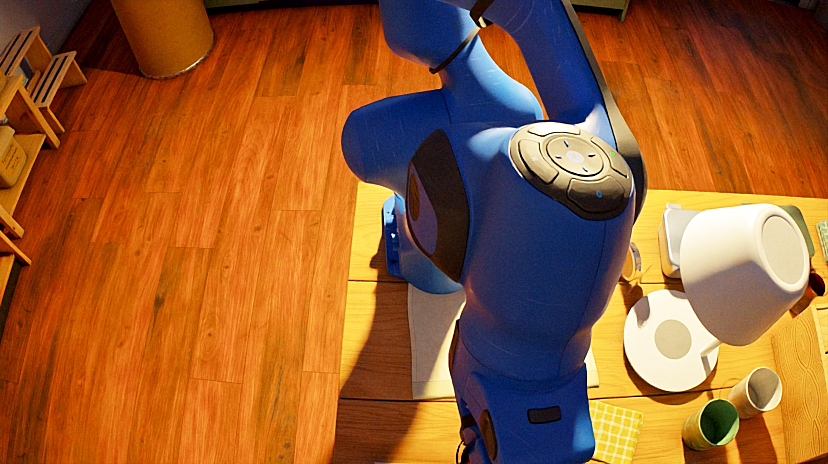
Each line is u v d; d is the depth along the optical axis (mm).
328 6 2607
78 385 1613
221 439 1546
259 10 2618
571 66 403
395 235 929
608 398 850
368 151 646
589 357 883
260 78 2342
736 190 2004
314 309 1777
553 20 405
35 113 1976
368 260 987
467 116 648
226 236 1924
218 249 1896
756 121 2208
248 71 2371
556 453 307
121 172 2092
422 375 876
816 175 2049
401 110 648
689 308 906
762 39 2547
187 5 2162
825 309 758
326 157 2098
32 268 1854
